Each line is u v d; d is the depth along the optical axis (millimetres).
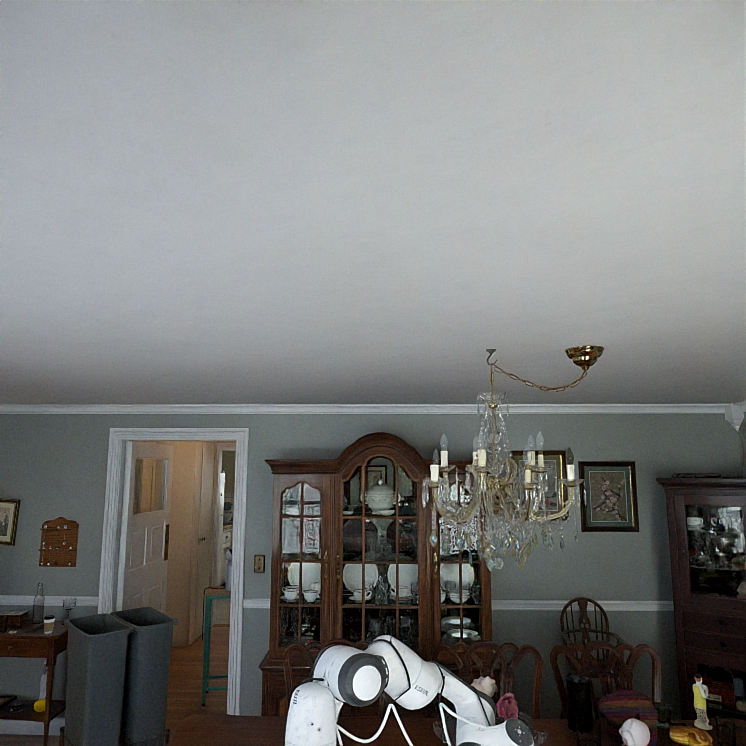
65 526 4136
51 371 2743
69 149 813
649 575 4005
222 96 696
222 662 5437
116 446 4231
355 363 2518
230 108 720
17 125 754
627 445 4148
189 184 916
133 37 599
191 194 950
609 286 1433
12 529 4150
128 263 1274
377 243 1159
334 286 1438
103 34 594
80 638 3407
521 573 4030
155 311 1672
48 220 1049
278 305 1609
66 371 2742
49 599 4072
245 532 4123
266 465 4194
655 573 4006
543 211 1011
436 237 1128
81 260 1255
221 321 1788
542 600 3998
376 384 3165
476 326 1847
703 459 4118
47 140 790
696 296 1514
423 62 637
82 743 3252
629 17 571
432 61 636
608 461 4100
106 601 4062
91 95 693
